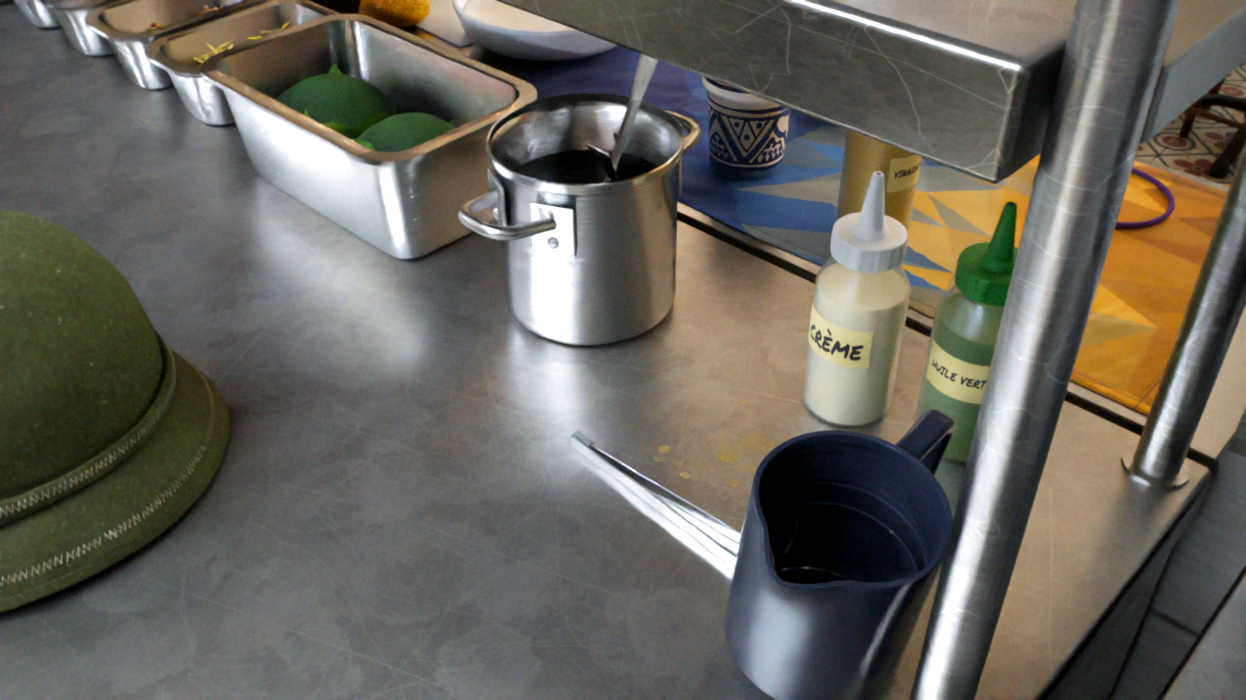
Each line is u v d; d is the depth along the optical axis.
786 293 0.831
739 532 0.635
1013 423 0.401
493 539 0.645
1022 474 0.414
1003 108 0.340
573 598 0.611
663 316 0.798
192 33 1.065
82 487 0.614
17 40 1.225
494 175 0.744
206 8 1.154
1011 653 0.579
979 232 0.886
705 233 0.897
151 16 1.148
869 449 0.541
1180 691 0.559
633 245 0.738
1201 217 0.900
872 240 0.649
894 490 0.547
